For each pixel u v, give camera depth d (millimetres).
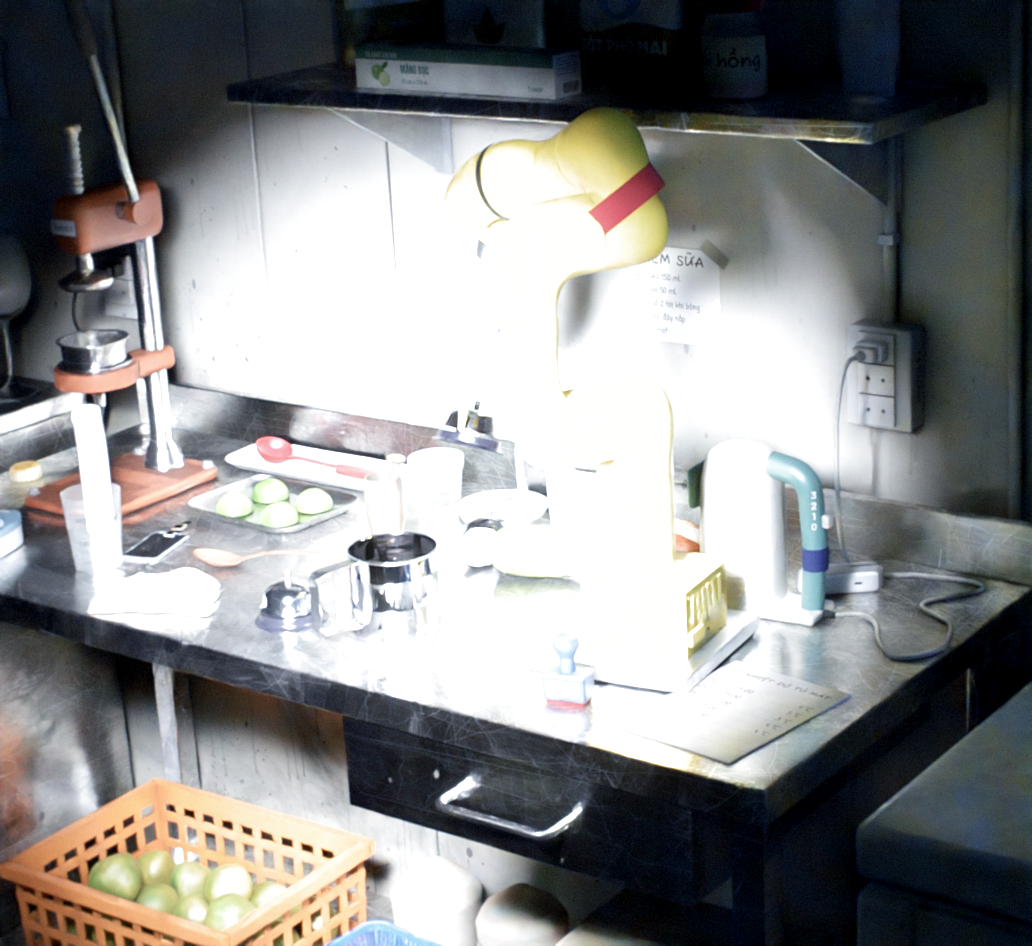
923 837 1978
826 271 2629
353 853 3127
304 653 2463
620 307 2822
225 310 3246
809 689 2291
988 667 2541
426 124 2878
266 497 2953
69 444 3337
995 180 2466
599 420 2280
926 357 2581
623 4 2540
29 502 2992
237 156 3146
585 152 2255
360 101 2623
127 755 3530
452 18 2675
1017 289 2471
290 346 3188
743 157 2652
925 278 2553
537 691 2331
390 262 3031
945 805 2033
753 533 2453
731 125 2331
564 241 2205
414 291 3020
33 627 2676
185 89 3170
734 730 2207
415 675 2388
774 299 2683
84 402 3350
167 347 3059
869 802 2807
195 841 3510
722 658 2369
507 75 2510
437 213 2957
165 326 3332
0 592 2699
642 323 2804
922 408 2596
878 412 2589
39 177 3408
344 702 2387
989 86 2438
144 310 3026
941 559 2598
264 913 2979
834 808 2843
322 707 2410
